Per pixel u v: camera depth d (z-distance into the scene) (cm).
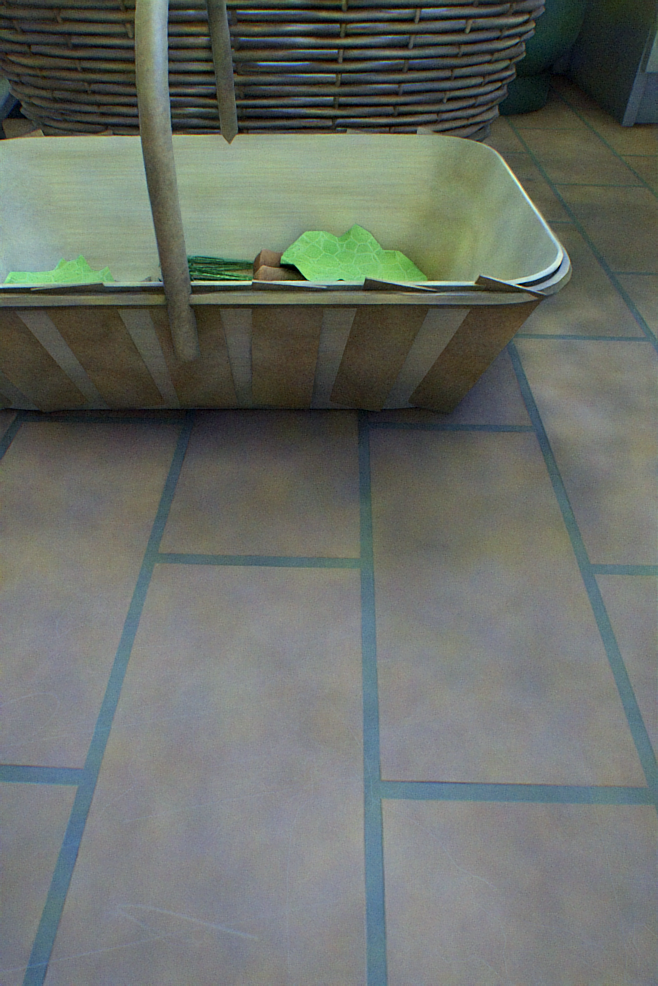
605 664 28.7
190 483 37.3
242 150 50.5
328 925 21.6
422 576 32.4
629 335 49.1
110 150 50.4
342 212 52.6
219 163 50.9
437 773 25.3
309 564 33.0
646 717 26.9
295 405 41.2
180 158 50.7
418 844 23.4
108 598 31.4
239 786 25.0
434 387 39.5
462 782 25.0
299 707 27.3
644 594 31.5
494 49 53.2
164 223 28.9
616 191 71.5
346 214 52.7
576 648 29.3
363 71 51.3
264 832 23.7
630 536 34.3
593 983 20.4
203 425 41.1
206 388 39.5
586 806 24.3
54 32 50.3
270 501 36.2
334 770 25.4
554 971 20.6
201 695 27.7
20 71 55.2
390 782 25.1
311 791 24.8
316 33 48.8
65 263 50.3
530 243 38.3
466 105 56.9
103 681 28.2
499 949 21.1
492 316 33.7
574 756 25.7
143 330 34.9
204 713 27.1
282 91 52.4
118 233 53.4
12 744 26.1
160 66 26.0
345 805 24.4
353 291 32.0
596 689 27.9
